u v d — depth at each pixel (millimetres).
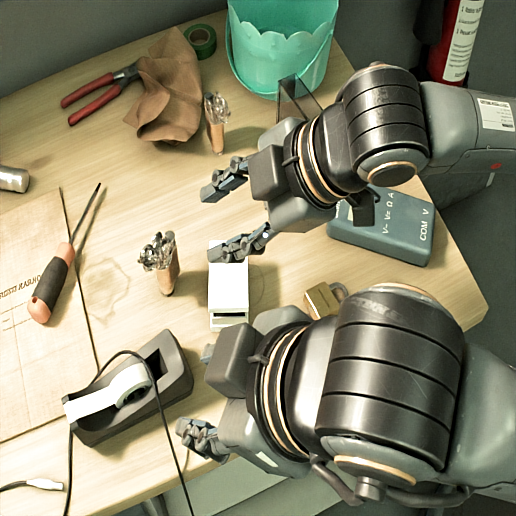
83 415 631
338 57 995
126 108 936
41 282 741
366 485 255
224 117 801
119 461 669
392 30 1284
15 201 849
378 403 240
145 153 890
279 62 875
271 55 867
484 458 253
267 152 505
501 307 1800
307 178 497
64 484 652
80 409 633
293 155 501
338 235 802
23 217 829
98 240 815
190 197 850
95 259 800
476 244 1915
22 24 886
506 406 258
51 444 675
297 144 504
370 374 247
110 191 856
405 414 237
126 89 957
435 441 240
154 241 709
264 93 924
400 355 245
